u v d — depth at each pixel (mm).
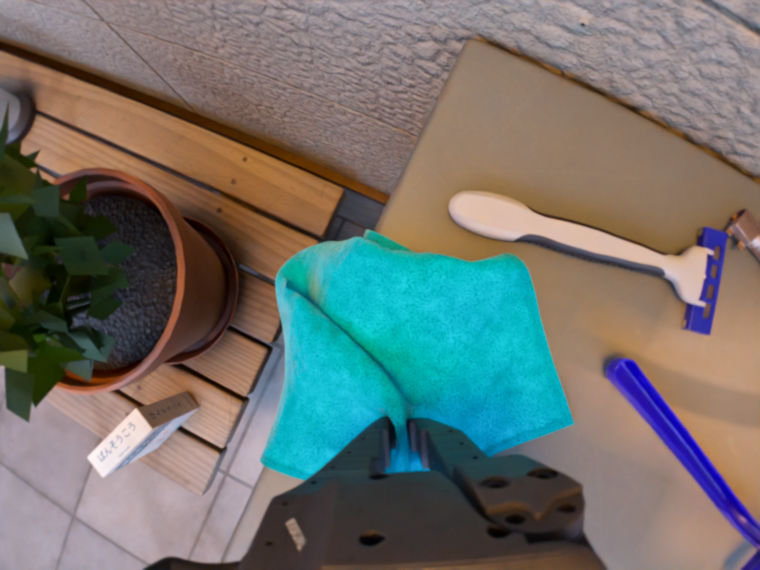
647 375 175
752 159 176
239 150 514
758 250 169
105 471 388
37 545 916
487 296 165
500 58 187
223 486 905
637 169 181
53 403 506
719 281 170
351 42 252
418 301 167
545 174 182
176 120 521
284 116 447
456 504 77
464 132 185
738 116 157
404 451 149
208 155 516
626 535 171
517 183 183
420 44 225
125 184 365
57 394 506
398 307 169
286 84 362
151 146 521
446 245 182
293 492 102
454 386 173
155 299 359
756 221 168
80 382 350
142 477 915
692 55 142
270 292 501
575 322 178
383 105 320
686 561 168
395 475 91
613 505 172
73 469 924
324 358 167
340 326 177
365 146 430
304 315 179
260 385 916
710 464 160
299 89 361
